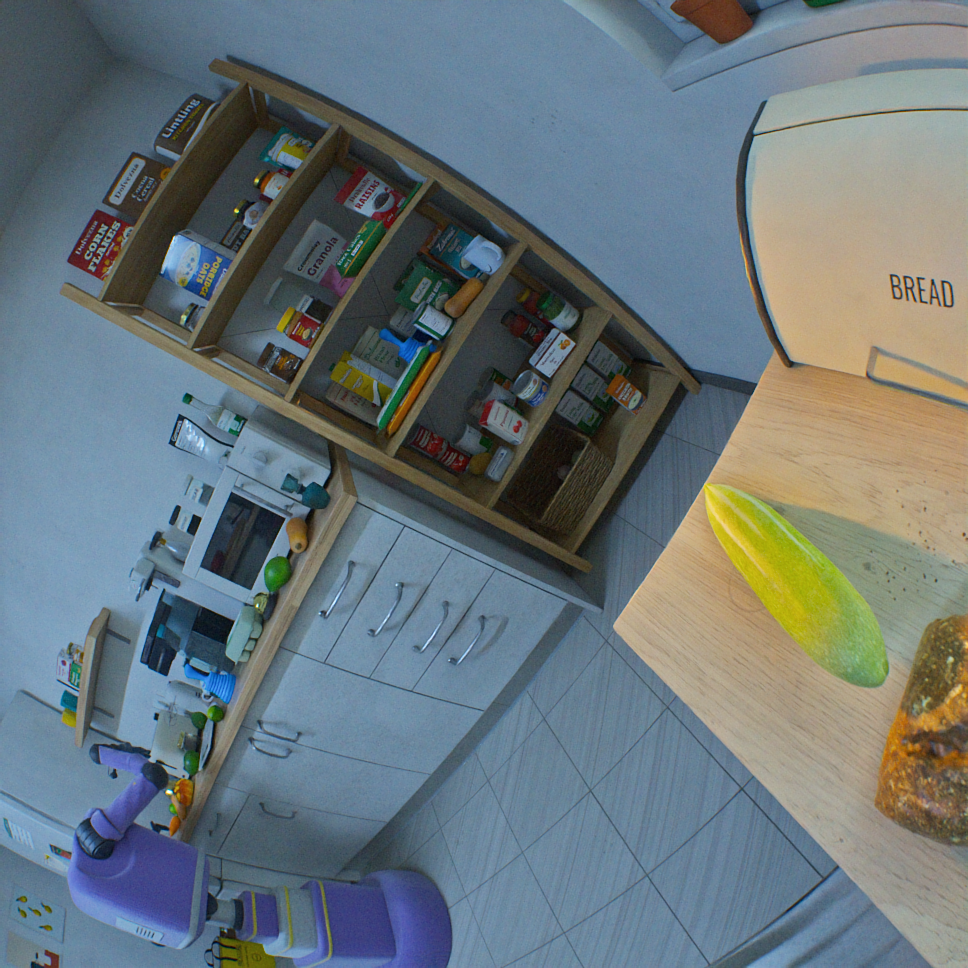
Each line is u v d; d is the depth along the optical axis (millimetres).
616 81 484
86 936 1253
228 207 1203
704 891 708
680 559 449
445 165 1072
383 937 1111
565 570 1719
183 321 1146
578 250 1185
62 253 1040
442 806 1605
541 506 1803
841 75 227
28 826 945
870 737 211
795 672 292
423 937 1112
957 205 134
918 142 143
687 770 952
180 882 885
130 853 863
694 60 362
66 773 1270
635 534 1507
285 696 1241
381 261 1420
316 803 1432
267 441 1138
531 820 1249
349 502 1073
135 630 1555
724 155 508
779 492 377
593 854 1011
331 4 497
